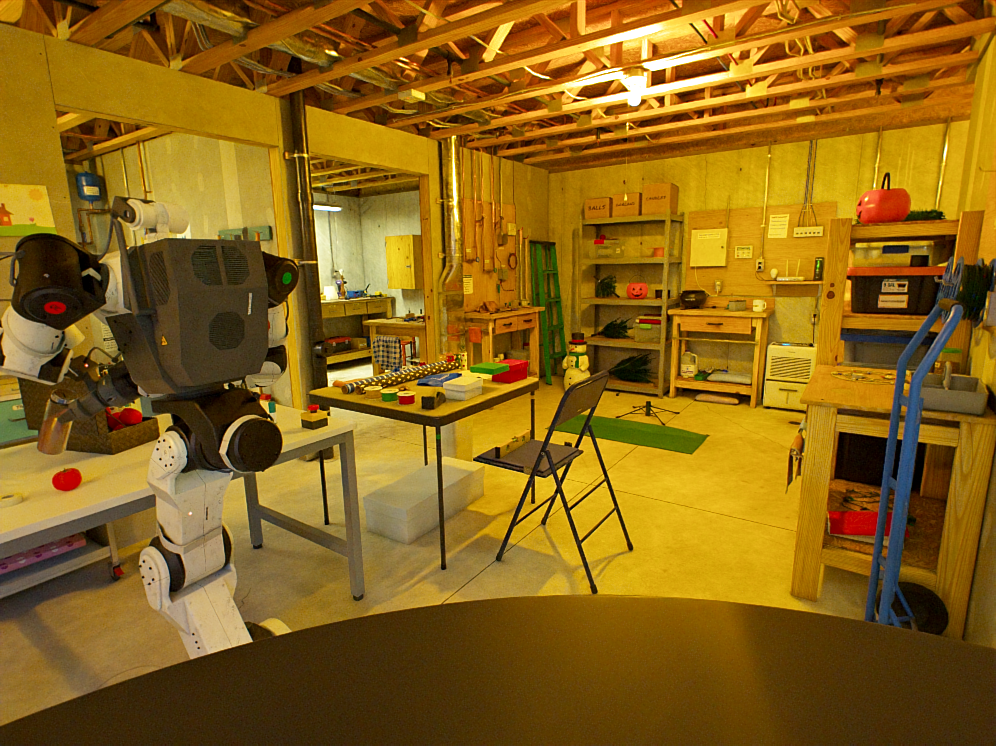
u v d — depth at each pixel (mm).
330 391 2659
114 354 4876
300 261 3485
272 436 1151
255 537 2548
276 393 3874
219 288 1082
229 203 3798
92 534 2449
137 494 1440
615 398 5284
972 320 1997
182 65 2792
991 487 1703
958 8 2864
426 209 4507
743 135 4904
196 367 1078
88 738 235
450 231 4539
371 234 7737
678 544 2532
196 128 2903
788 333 4937
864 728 233
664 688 257
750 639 289
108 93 2562
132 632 1990
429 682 263
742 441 3955
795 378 4607
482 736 233
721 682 260
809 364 4529
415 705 250
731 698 250
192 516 1278
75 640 1953
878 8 2310
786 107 3779
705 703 248
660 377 5207
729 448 3813
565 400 2084
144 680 268
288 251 3436
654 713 243
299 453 1854
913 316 2453
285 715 246
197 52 2808
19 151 2318
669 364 5610
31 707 1655
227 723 242
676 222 5327
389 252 7244
